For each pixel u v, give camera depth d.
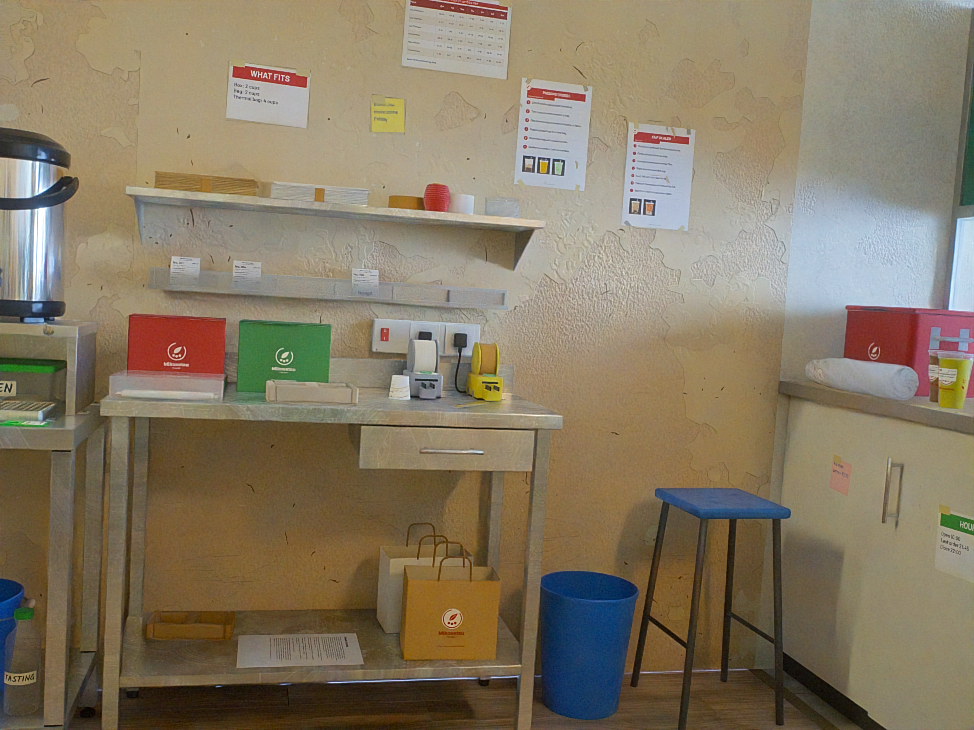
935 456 2.300
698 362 2.900
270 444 2.632
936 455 2.296
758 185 2.896
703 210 2.861
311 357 2.387
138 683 2.148
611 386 2.844
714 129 2.846
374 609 2.698
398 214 2.419
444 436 2.241
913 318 2.655
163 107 2.493
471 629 2.363
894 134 2.986
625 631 2.594
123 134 2.477
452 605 2.350
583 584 2.800
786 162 2.909
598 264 2.802
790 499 2.948
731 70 2.842
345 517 2.697
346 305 2.645
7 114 2.412
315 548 2.685
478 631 2.366
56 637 1.988
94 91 2.454
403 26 2.614
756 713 2.700
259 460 2.629
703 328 2.894
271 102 2.553
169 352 2.312
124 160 2.484
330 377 2.634
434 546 2.662
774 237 2.923
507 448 2.278
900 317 2.698
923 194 3.028
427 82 2.642
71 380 2.126
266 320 2.474
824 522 2.768
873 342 2.800
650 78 2.787
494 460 2.274
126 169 2.487
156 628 2.364
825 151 2.937
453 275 2.705
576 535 2.860
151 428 2.555
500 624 2.639
